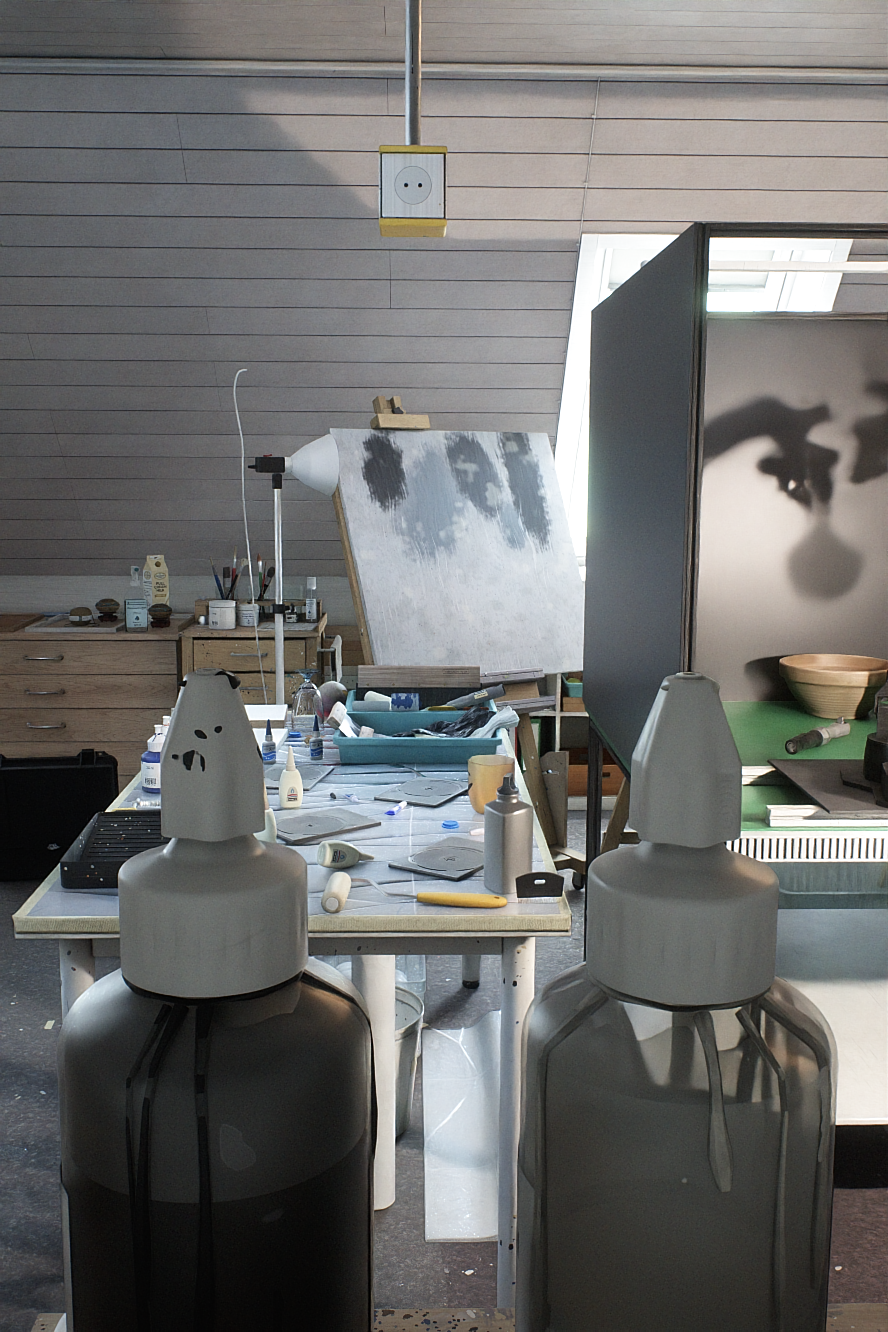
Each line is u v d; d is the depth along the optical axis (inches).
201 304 171.22
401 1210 95.31
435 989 135.26
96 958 143.29
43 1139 105.01
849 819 86.41
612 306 112.23
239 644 182.05
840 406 127.88
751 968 8.27
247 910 8.26
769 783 97.60
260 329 174.58
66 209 159.68
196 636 181.37
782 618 130.91
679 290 84.18
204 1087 7.93
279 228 162.26
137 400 184.12
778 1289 8.13
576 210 160.87
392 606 166.82
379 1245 91.03
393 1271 88.11
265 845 8.88
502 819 77.25
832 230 80.30
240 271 167.23
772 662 131.56
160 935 8.25
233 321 173.47
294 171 156.05
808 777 93.98
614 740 110.78
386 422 172.21
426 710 130.73
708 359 126.88
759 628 131.00
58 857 169.08
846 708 121.67
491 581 175.87
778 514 129.32
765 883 8.39
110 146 153.14
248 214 160.61
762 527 129.48
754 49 140.24
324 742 120.21
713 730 8.35
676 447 85.06
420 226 70.38
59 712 189.32
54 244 163.61
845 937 125.75
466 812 96.39
